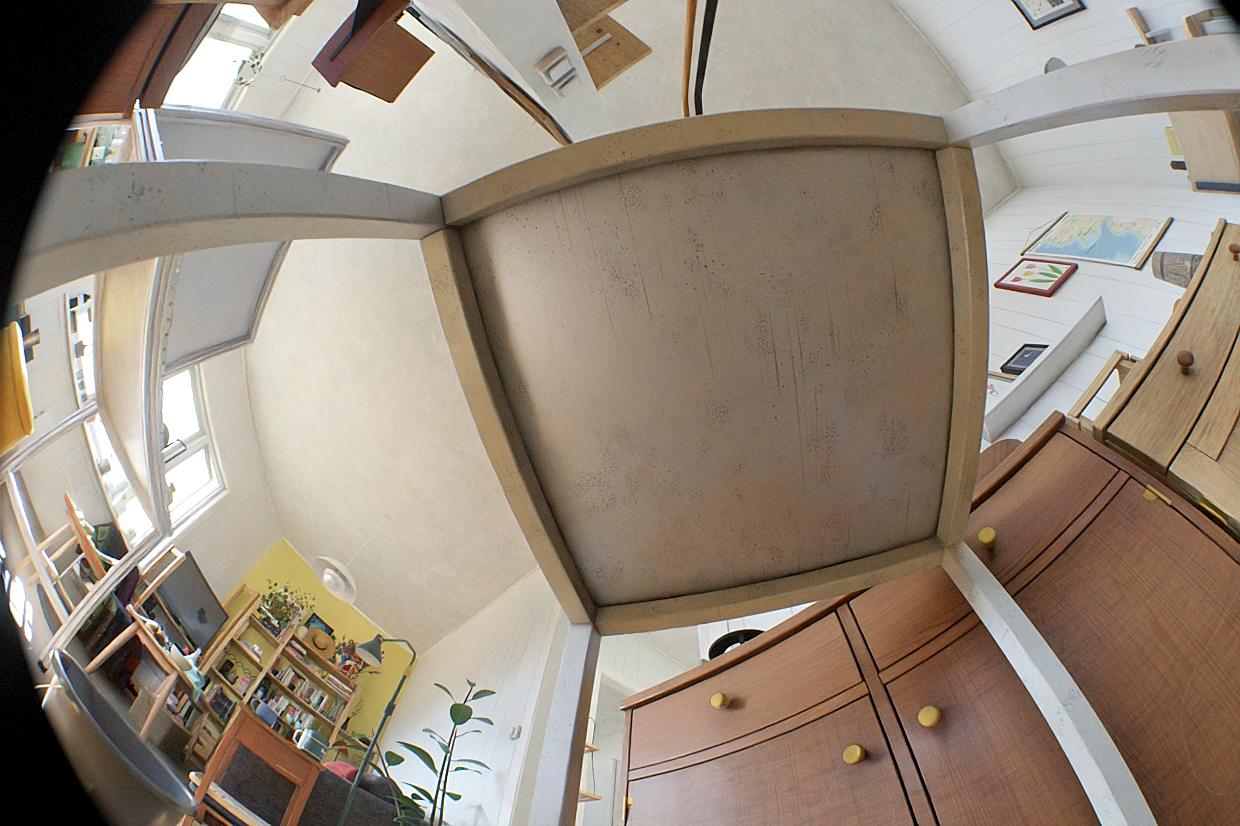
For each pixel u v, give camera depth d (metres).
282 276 1.750
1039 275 1.095
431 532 2.690
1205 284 0.212
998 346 1.098
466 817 1.031
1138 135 0.560
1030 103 0.116
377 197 0.156
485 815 0.999
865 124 0.211
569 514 0.374
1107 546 0.253
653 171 0.252
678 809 0.383
